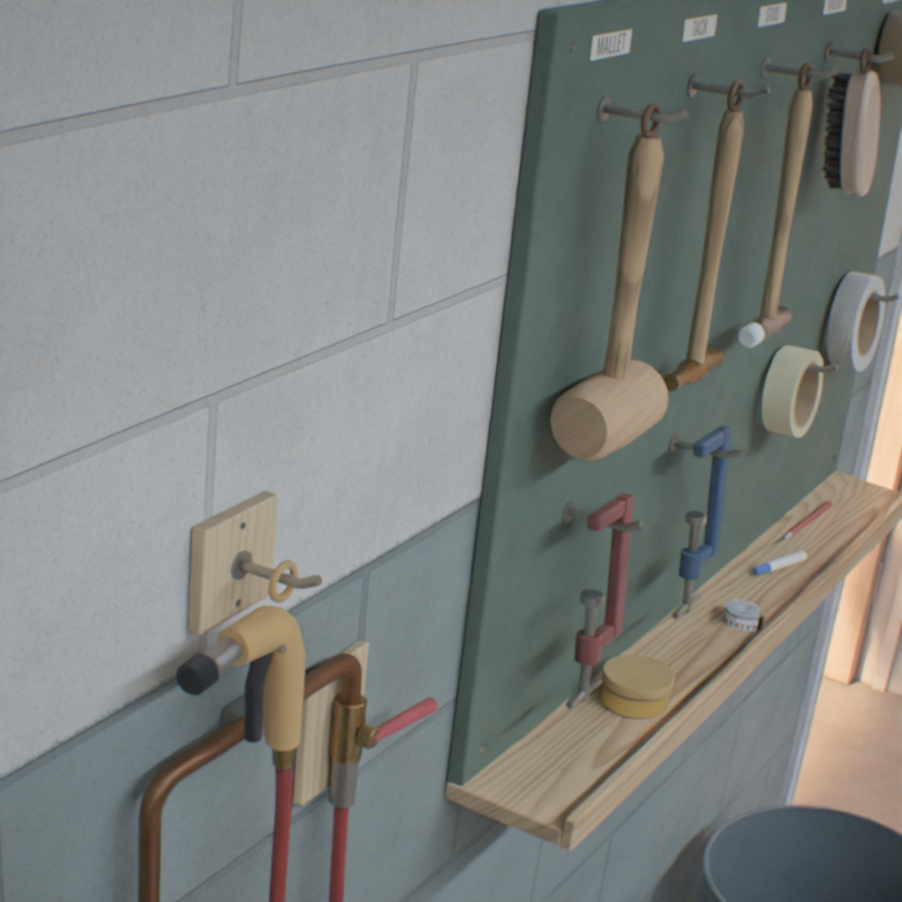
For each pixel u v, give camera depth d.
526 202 1.379
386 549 1.373
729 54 1.629
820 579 2.039
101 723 1.109
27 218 0.916
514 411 1.453
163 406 1.070
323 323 1.199
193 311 1.068
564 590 1.663
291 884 1.403
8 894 1.072
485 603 1.519
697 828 2.408
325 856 1.440
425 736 1.538
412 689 1.487
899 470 3.488
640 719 1.738
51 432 0.985
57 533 1.016
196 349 1.082
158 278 1.028
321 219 1.158
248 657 1.122
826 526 2.217
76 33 0.904
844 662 3.655
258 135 1.071
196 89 1.005
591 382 1.478
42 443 0.981
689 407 1.810
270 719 1.197
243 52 1.032
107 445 1.033
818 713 3.557
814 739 3.459
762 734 2.556
